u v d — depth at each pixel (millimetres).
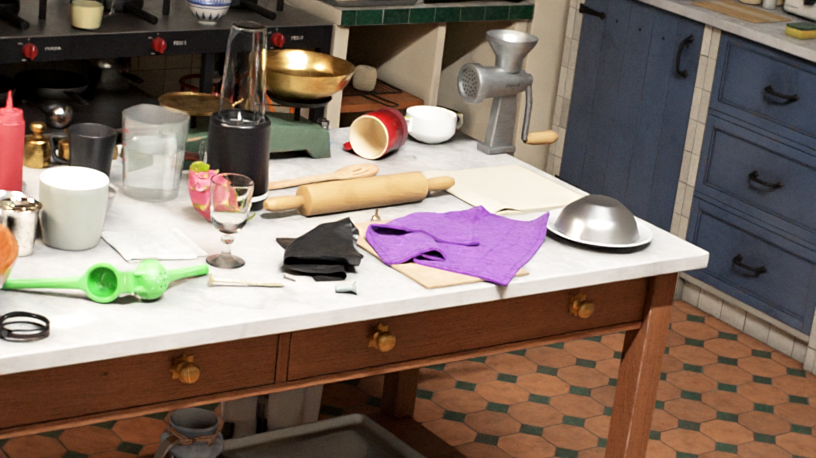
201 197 2910
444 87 6044
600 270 2956
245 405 3910
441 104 6068
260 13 5214
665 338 3166
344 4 5276
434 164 3428
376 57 5822
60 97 5202
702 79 5146
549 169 5774
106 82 5346
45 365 2380
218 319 2549
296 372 2710
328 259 2768
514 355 4777
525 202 3236
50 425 2477
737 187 5081
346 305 2661
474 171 3395
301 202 3017
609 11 5456
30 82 5341
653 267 3031
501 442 4243
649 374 3173
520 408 4447
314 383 2738
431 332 2847
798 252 4897
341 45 5309
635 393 3172
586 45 5562
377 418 3826
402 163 3410
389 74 5768
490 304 2903
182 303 2591
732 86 5059
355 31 5911
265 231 2939
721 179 5132
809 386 4803
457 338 2885
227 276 2719
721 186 5135
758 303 5044
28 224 2674
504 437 4272
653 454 4275
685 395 4646
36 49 4709
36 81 5358
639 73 5370
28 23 4725
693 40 5161
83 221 2724
